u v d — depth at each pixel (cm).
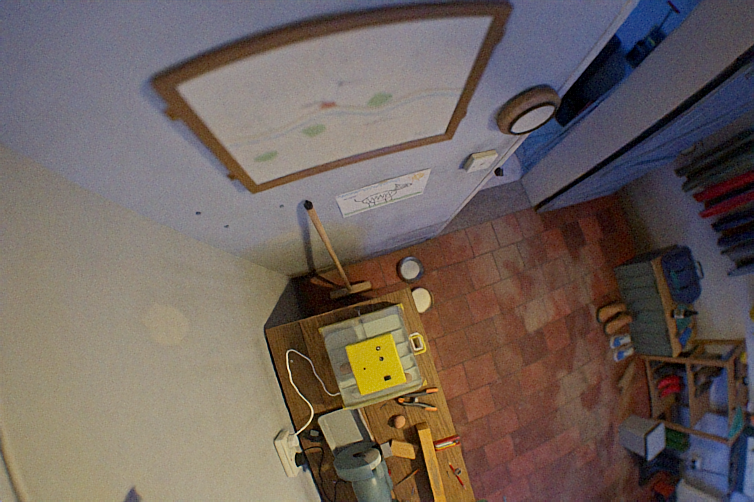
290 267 157.3
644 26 124.1
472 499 91.9
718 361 105.0
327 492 93.2
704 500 96.8
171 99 29.0
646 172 165.4
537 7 31.0
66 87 20.4
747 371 90.2
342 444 98.1
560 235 208.5
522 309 195.9
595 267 202.8
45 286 25.6
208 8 21.9
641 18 122.8
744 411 85.2
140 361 41.1
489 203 213.6
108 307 37.7
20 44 12.3
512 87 51.6
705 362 116.1
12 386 15.8
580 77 193.0
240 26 25.6
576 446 170.0
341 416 100.8
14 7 9.0
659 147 106.6
